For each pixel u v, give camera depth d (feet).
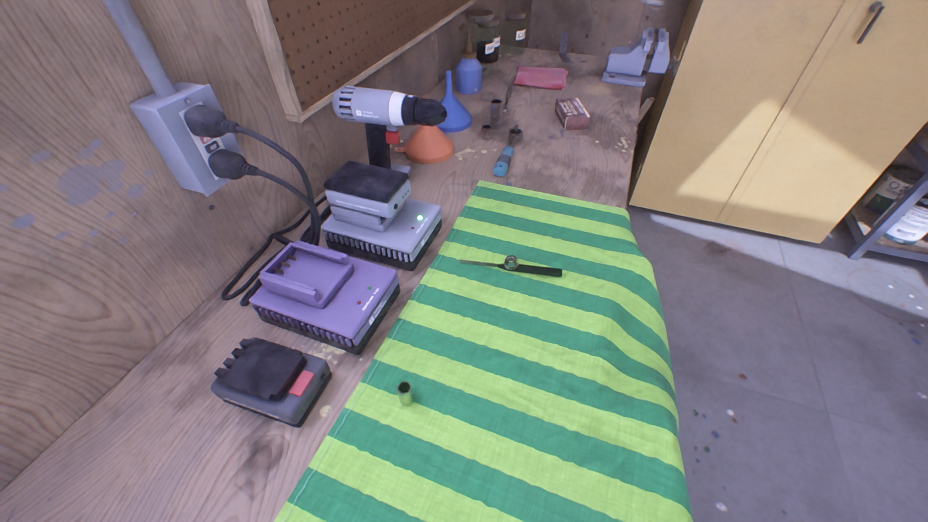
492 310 1.922
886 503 3.827
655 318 2.042
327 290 1.727
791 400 4.571
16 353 1.331
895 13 4.252
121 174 1.496
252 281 2.059
